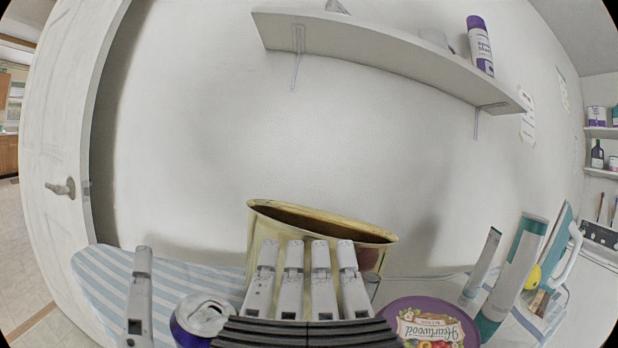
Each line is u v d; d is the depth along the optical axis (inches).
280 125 17.01
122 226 18.06
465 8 15.00
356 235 10.50
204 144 17.09
